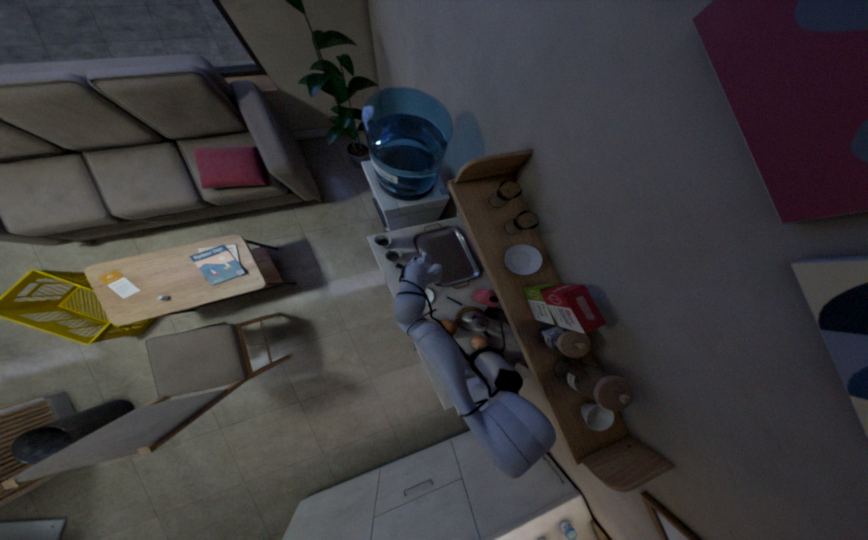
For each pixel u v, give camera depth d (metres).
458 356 0.360
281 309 1.662
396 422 1.745
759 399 0.310
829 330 0.220
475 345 0.915
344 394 1.695
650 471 0.498
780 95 0.193
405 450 1.741
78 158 1.181
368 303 1.773
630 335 0.463
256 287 1.273
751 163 0.233
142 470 1.454
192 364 1.144
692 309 0.339
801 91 0.183
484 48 0.503
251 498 1.545
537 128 0.461
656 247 0.349
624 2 0.269
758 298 0.270
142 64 0.975
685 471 0.479
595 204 0.413
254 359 1.609
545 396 0.569
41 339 1.414
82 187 1.161
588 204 0.426
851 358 0.215
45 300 1.362
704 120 0.250
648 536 0.727
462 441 1.673
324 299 1.719
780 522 0.350
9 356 1.382
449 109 0.759
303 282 1.702
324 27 1.096
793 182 0.204
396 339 1.790
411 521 1.212
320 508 1.429
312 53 1.195
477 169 0.509
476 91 0.590
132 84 0.944
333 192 1.788
